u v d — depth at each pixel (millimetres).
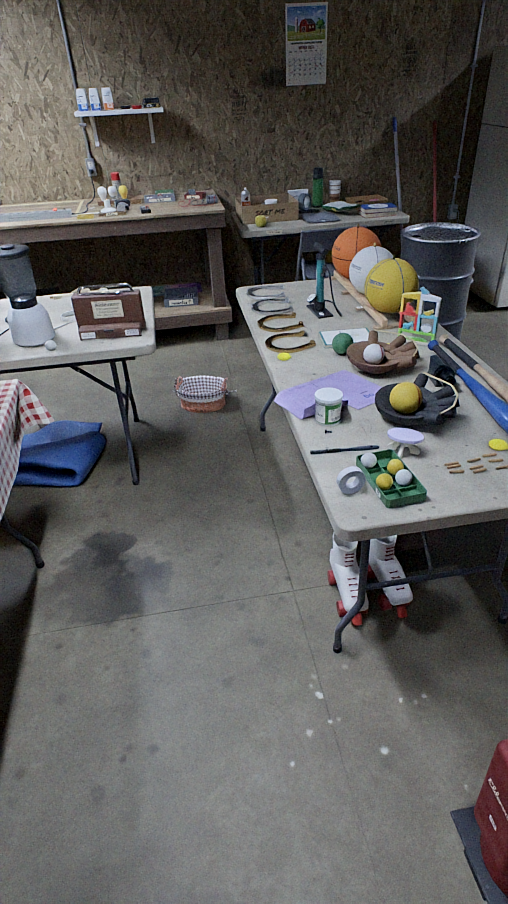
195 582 2184
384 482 1406
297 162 4153
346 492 1426
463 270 3470
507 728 1669
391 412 1702
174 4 3540
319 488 1474
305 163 4166
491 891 1329
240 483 2690
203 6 3569
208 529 2431
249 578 2189
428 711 1720
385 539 2100
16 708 1786
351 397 1835
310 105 3967
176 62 3700
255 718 1723
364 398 1826
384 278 2214
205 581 2186
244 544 2346
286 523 2442
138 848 1455
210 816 1508
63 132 3805
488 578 2142
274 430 3067
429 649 1897
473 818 1452
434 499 1400
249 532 2405
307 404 1811
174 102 3818
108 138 3867
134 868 1421
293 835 1463
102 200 3802
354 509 1381
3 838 1490
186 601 2109
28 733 1718
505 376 3465
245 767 1606
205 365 3773
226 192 4181
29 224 3426
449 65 3984
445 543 2303
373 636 1948
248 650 1922
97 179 3991
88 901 1371
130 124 3844
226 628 2000
